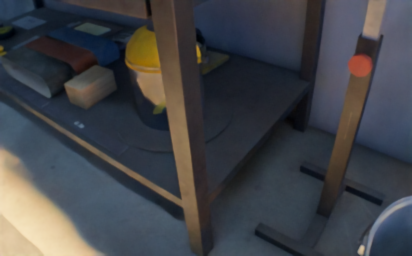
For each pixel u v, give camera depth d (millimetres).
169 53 493
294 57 1139
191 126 582
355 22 938
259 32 1169
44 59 1163
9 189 1079
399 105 992
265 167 1107
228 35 1261
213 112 979
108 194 1049
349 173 1062
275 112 974
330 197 848
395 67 936
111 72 1075
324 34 1022
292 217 946
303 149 1163
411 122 995
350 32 965
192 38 496
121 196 1041
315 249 860
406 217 554
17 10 2276
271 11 1092
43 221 972
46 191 1068
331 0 946
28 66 1130
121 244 904
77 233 936
